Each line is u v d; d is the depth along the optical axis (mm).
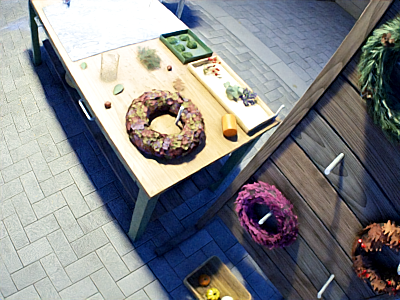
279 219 1034
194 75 1322
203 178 1724
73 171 1741
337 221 872
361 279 786
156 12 1568
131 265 1531
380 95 564
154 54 1290
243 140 1193
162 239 1669
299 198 980
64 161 1760
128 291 1441
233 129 1137
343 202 826
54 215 1556
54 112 1935
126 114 1049
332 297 1012
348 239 855
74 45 1236
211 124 1192
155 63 1288
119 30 1378
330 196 862
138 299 1430
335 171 812
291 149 925
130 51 1312
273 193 1030
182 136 1041
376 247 691
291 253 1129
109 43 1302
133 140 1021
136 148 1032
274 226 1152
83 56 1210
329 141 792
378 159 675
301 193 963
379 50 504
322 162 841
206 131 1164
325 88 725
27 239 1416
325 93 740
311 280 1086
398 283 655
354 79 649
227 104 1233
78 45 1242
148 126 1033
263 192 1049
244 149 1517
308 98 784
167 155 1009
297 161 924
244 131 1216
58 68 1886
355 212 798
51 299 1277
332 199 859
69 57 1191
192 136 1037
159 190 967
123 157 1000
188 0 3351
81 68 1172
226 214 1412
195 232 1710
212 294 1495
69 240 1501
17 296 1212
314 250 1010
